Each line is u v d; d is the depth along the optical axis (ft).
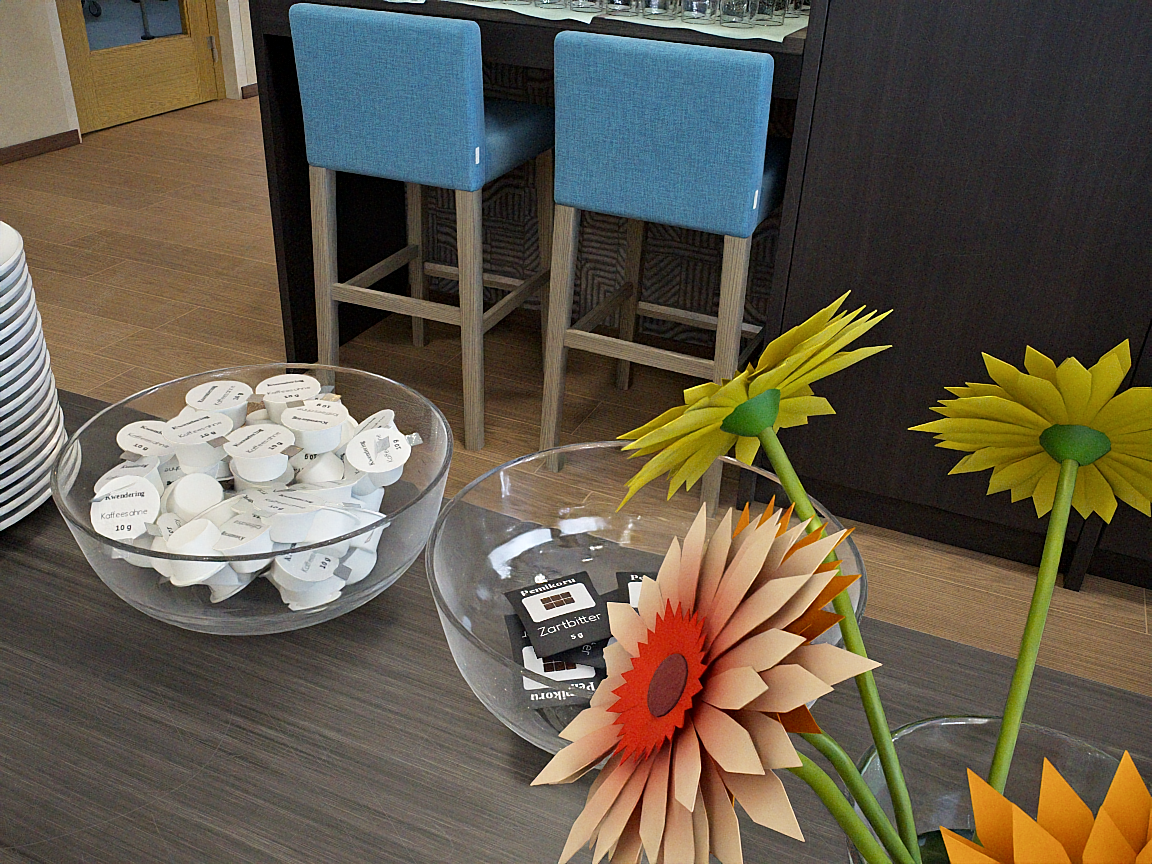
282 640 2.060
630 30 6.209
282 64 7.503
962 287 5.876
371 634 2.086
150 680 1.949
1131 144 5.237
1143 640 6.022
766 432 1.103
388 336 9.245
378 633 2.089
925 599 6.273
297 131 7.828
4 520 2.250
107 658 1.995
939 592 6.338
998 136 5.463
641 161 6.136
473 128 6.483
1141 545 6.111
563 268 6.697
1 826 1.654
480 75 6.393
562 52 6.006
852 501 6.927
